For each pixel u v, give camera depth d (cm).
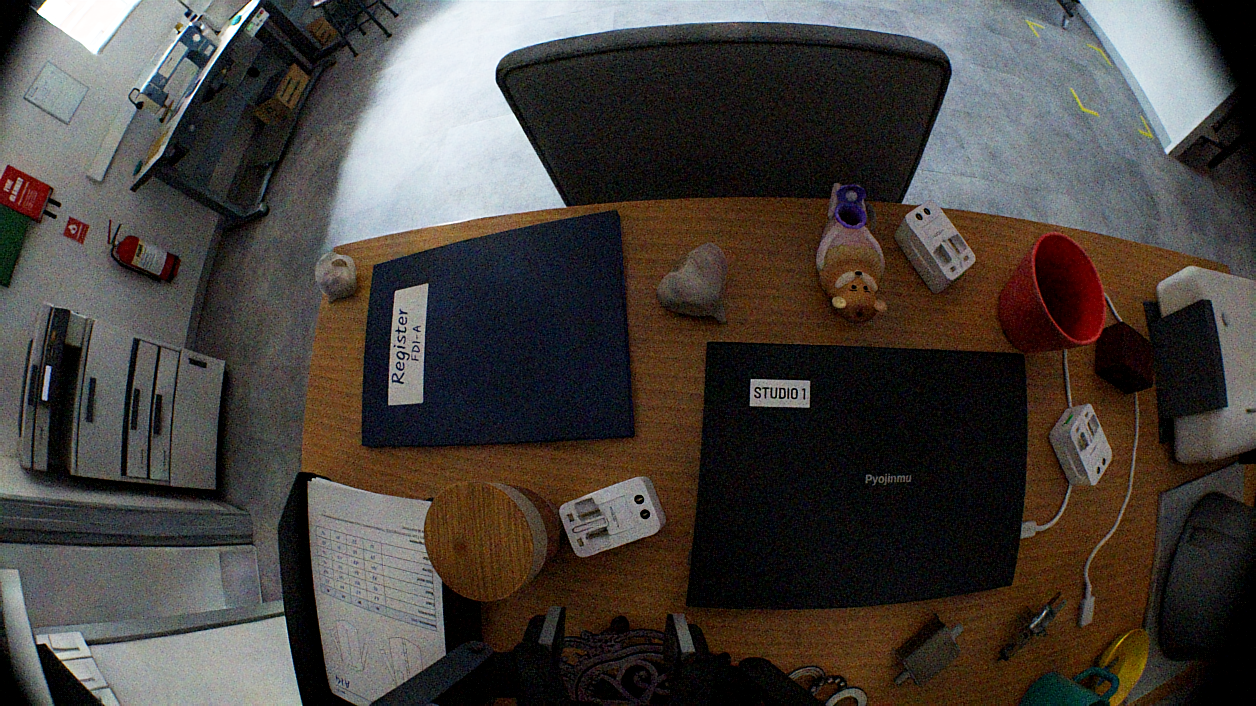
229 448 153.3
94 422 83.0
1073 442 26.3
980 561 28.7
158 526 93.6
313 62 213.8
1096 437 25.4
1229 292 15.6
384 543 42.1
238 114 164.1
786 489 35.0
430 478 44.8
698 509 36.3
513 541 30.2
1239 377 13.8
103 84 84.0
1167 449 23.6
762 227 42.5
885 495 32.8
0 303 54.4
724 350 38.6
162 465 114.8
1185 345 20.6
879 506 32.7
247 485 145.9
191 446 132.1
